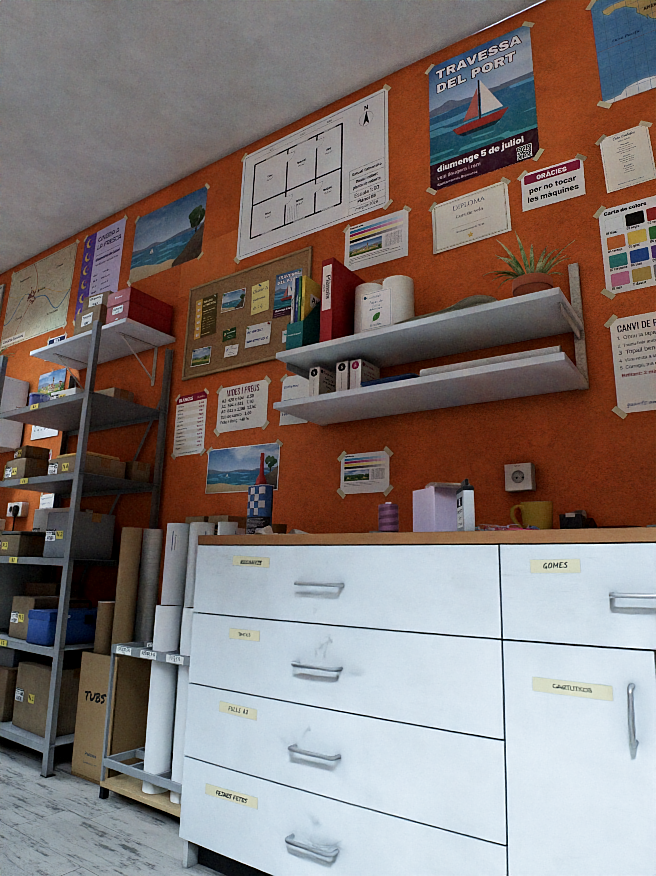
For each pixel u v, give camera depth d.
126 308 2.783
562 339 1.853
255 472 2.475
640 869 0.974
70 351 3.130
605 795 1.028
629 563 1.087
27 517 3.434
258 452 2.489
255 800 1.442
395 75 2.491
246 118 2.788
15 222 3.682
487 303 1.695
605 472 1.701
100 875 1.487
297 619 1.483
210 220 3.011
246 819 1.446
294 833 1.363
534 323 1.771
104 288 3.458
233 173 2.985
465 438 1.972
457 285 2.109
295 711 1.431
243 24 2.283
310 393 2.127
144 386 3.037
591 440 1.741
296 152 2.744
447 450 2.001
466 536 1.278
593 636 1.096
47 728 2.212
